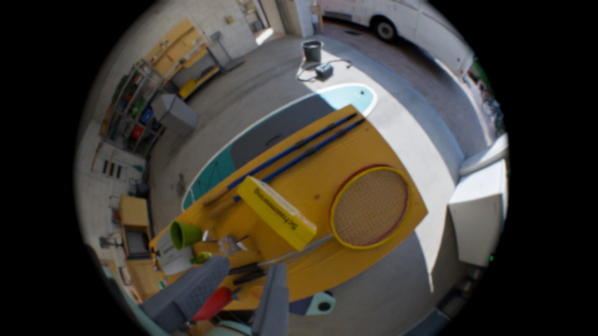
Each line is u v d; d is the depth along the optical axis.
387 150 0.352
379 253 0.282
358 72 1.372
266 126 1.368
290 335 0.714
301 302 0.678
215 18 1.022
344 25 2.034
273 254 0.350
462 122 0.760
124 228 0.821
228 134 1.520
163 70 1.307
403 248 0.790
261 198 0.277
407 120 1.064
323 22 2.264
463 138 0.737
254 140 1.354
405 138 1.030
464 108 0.739
